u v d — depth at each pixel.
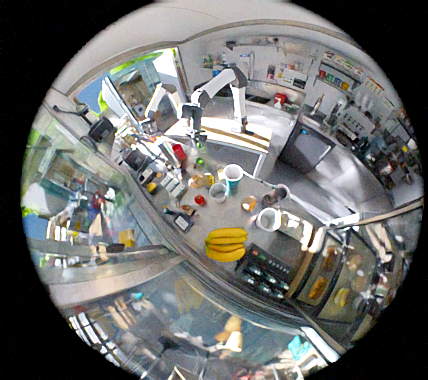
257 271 0.265
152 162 0.683
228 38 0.473
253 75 0.933
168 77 1.065
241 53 0.681
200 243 0.426
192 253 0.352
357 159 0.554
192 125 0.407
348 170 0.756
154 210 0.478
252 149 0.614
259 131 0.675
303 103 0.920
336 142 0.682
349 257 0.145
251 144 0.616
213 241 0.385
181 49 0.546
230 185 0.489
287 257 0.357
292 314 0.177
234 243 0.414
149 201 0.499
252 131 0.664
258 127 0.700
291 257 0.354
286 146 1.314
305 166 1.328
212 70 1.142
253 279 0.263
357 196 0.797
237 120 0.573
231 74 0.269
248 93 1.259
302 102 0.901
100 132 0.318
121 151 0.928
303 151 1.165
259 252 0.359
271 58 0.586
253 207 0.451
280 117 1.000
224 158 1.795
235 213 0.470
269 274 0.288
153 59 1.214
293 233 0.360
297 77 0.645
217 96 1.246
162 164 0.656
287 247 0.376
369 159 0.478
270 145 1.490
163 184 0.551
